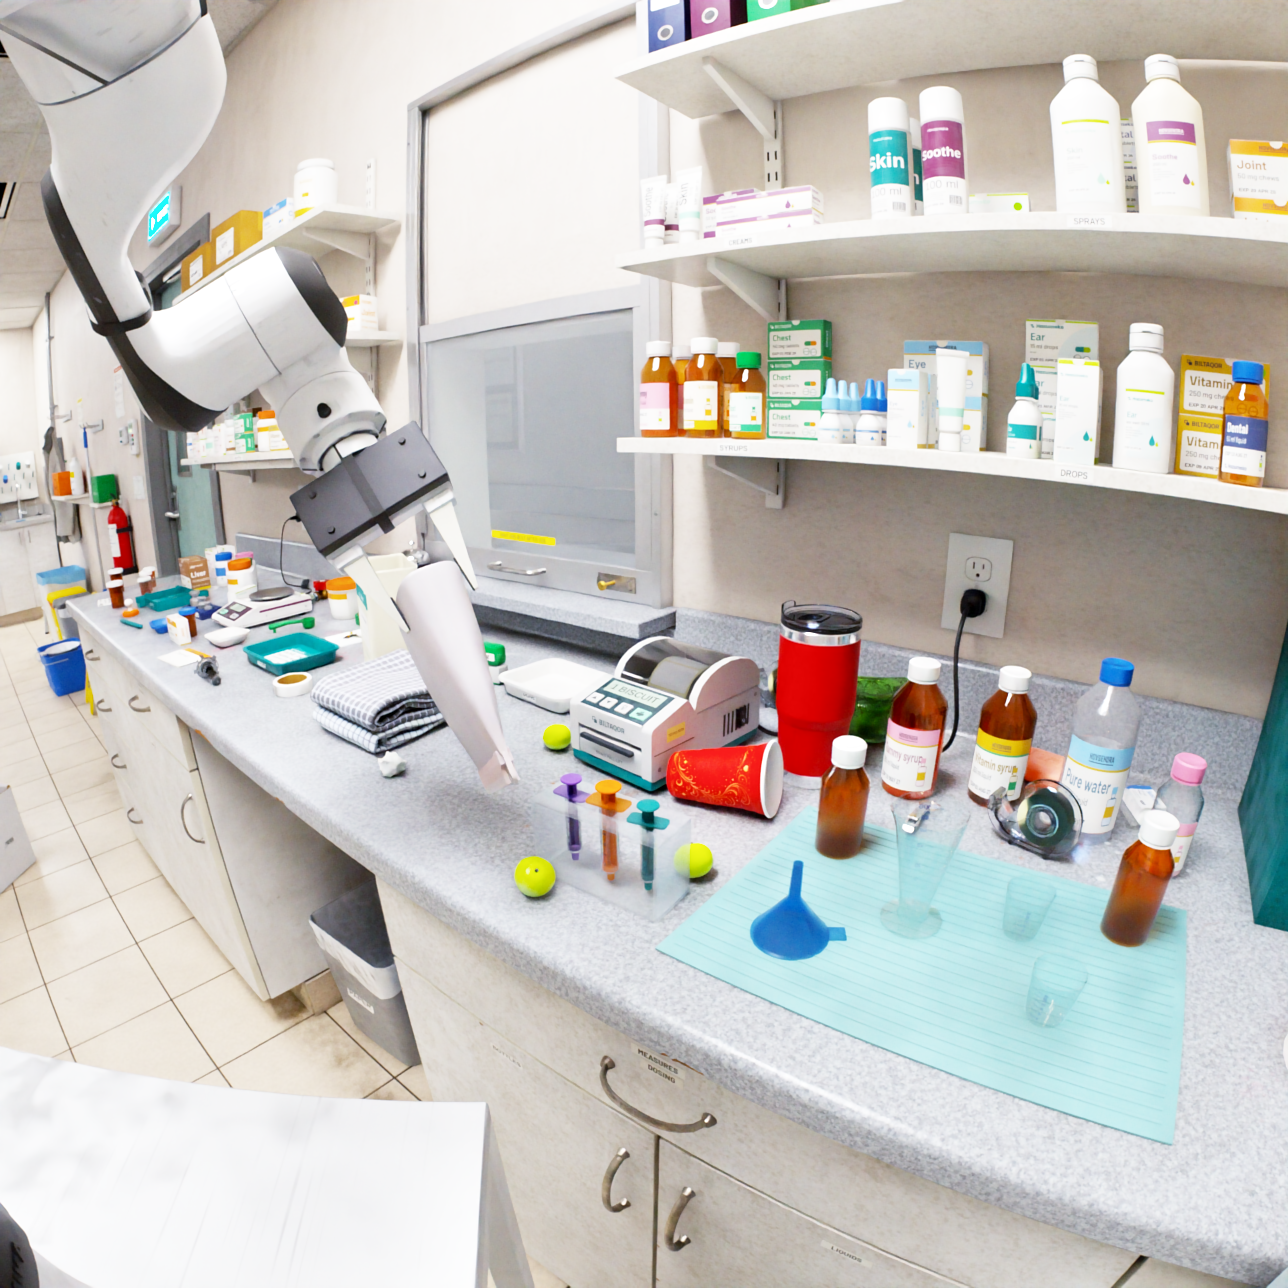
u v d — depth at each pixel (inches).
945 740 34.66
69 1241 8.99
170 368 17.44
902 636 36.81
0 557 188.56
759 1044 17.11
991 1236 13.86
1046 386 26.94
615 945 21.21
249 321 18.09
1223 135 20.20
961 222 22.83
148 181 12.06
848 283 33.57
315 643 49.45
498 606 49.48
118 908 69.28
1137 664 29.26
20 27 7.29
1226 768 26.51
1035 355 26.88
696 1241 22.19
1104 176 19.43
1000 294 29.09
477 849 26.35
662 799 30.05
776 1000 18.55
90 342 130.91
